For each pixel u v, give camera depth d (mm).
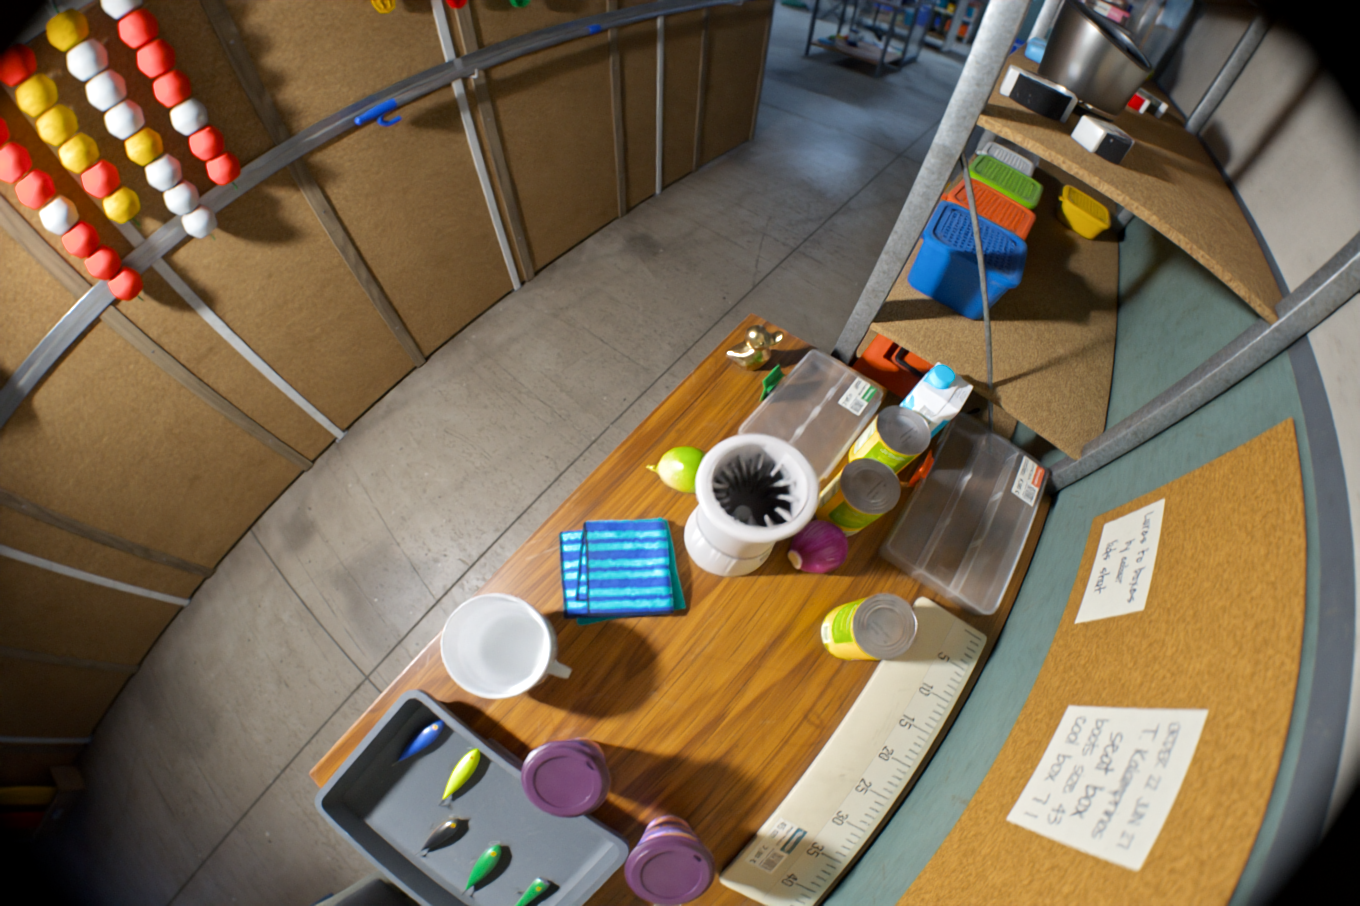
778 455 459
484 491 1529
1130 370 581
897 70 3652
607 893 400
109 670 1000
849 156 2574
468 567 1411
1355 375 157
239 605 1300
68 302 579
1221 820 118
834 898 384
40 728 725
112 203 525
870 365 887
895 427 571
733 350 708
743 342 709
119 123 440
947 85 3590
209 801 954
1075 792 246
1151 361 525
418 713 488
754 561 543
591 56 1351
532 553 595
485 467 1568
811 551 549
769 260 2049
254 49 602
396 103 936
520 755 479
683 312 1888
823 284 1987
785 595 574
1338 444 165
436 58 970
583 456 1592
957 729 477
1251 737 137
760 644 546
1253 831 93
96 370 713
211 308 929
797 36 4021
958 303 653
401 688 507
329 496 1505
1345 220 169
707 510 421
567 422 1650
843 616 497
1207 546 274
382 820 421
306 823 984
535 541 602
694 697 517
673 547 602
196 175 695
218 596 1307
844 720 494
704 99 1998
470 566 1413
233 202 817
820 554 546
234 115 677
